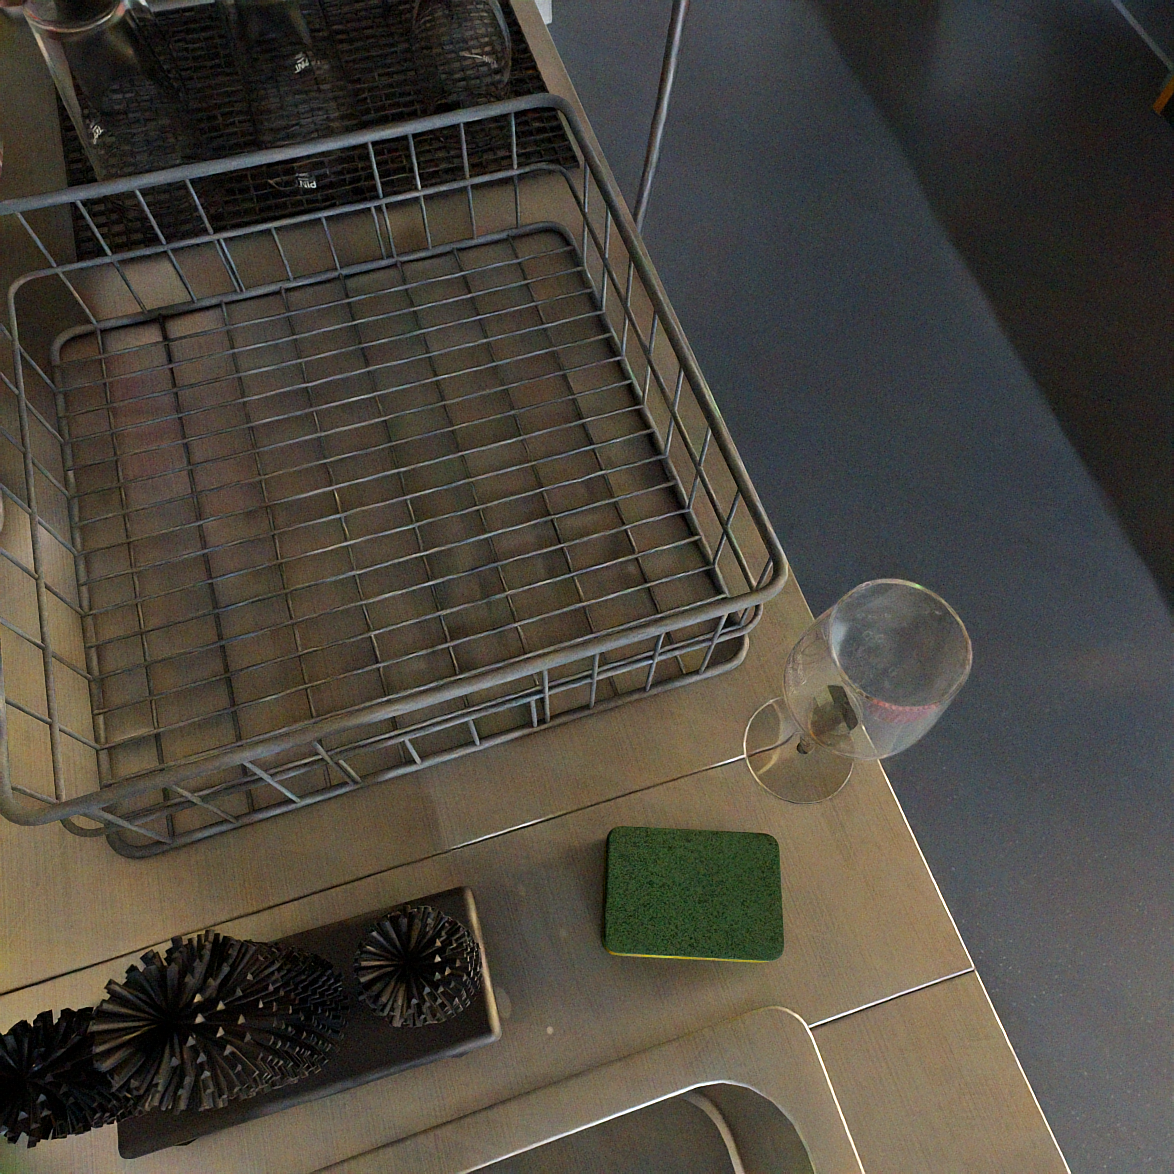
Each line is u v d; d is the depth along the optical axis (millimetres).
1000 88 2161
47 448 620
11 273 683
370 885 504
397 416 628
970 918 1378
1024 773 1473
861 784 533
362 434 630
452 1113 460
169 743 536
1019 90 2159
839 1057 473
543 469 621
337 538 595
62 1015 362
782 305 1876
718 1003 483
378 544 594
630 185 2012
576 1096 462
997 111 2128
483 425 635
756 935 467
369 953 346
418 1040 453
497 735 535
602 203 726
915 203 2002
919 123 2108
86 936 492
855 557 1633
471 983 425
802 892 507
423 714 546
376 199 638
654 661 497
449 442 628
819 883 509
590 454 626
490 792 527
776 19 2254
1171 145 2087
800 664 406
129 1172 448
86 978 483
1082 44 2229
